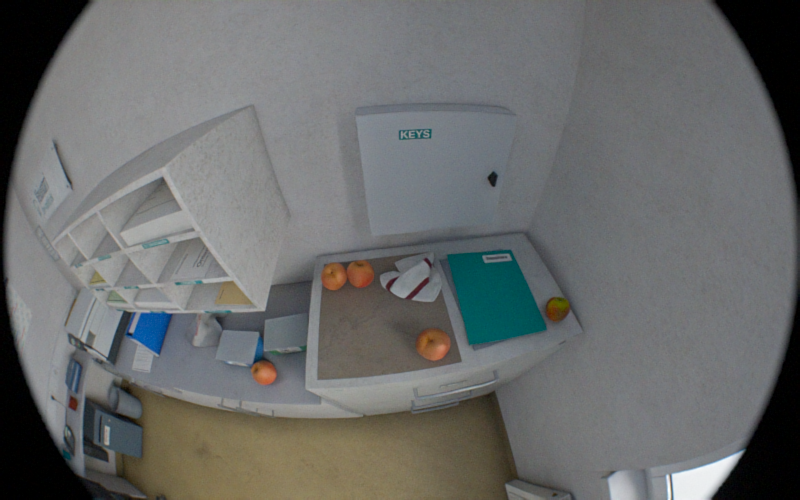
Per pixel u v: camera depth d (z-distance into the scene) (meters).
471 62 0.411
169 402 1.028
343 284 0.658
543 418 0.710
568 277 0.629
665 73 0.168
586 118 0.444
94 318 0.498
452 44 0.379
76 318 0.388
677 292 0.252
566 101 0.479
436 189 0.558
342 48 0.362
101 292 0.331
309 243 0.737
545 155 0.609
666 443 0.160
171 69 0.263
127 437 0.521
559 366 0.659
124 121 0.278
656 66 0.180
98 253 0.232
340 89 0.427
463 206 0.608
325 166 0.558
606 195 0.444
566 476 0.467
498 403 1.153
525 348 0.524
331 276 0.622
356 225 0.714
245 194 0.390
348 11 0.303
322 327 0.586
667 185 0.261
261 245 0.446
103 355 0.507
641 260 0.355
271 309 0.774
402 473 0.954
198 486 0.620
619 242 0.421
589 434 0.440
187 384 0.523
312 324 0.593
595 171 0.465
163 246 0.352
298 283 0.859
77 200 0.310
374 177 0.511
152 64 0.224
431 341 0.495
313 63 0.373
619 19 0.195
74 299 0.560
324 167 0.559
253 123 0.410
